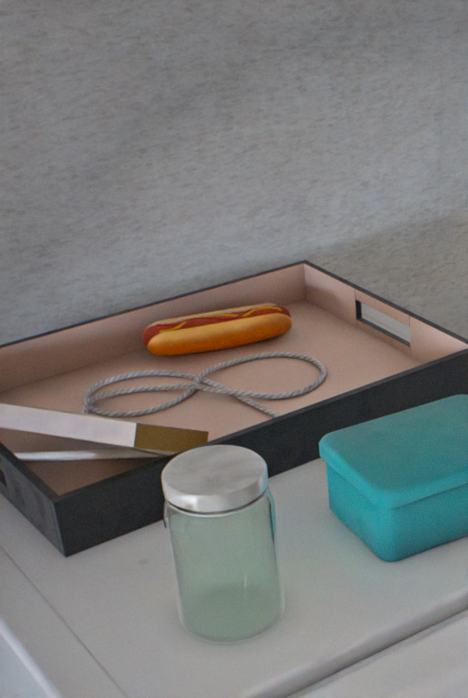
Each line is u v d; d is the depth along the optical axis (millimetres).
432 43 1320
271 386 1110
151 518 923
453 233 1463
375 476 860
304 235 1325
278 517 936
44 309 1170
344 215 1348
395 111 1329
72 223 1149
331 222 1341
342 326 1227
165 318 1179
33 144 1093
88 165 1134
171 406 1073
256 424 961
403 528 869
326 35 1233
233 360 1144
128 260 1204
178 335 1140
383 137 1335
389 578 869
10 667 835
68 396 1090
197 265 1257
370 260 1400
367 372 1137
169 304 1175
